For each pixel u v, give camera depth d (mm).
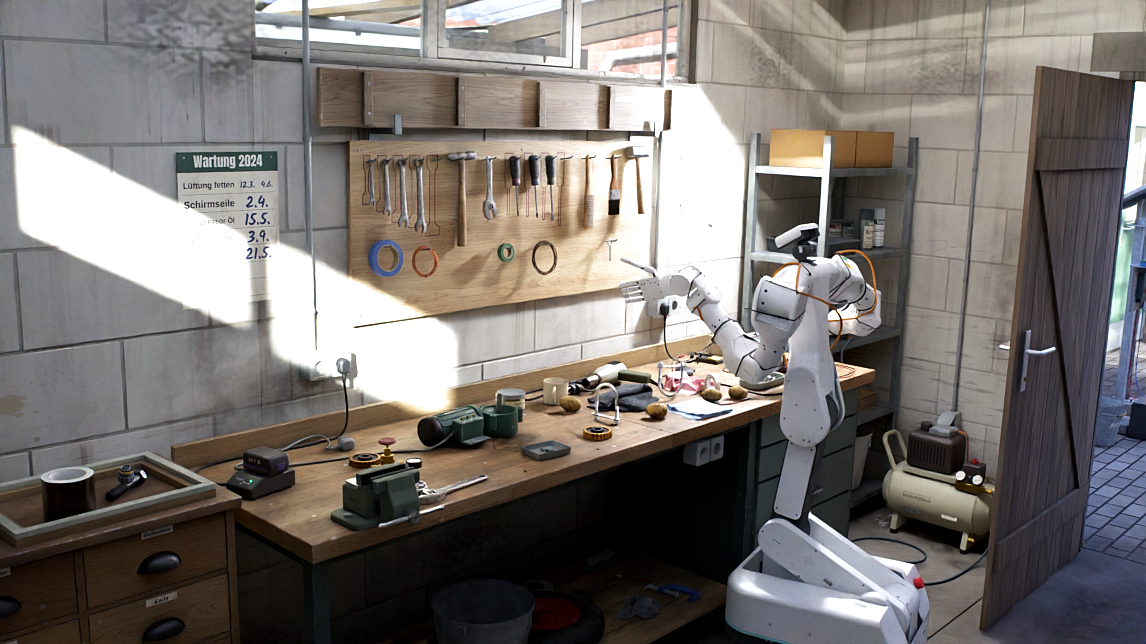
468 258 3518
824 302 3192
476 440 3094
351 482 2535
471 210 3497
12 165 2467
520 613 3181
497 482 2818
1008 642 3823
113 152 2638
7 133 2450
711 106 4400
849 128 5154
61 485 2259
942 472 4685
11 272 2500
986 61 4651
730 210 4604
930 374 5015
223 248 2891
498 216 3588
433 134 3371
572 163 3811
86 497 2296
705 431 3429
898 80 4949
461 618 3207
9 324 2513
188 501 2432
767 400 3725
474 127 3347
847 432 4203
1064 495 4330
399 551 3515
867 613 3207
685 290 3417
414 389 3463
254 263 2967
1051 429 4084
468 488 2766
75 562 2241
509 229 3633
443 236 3426
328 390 3220
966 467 4636
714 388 3745
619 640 3436
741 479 3763
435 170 3362
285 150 2996
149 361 2788
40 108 2493
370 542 2491
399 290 3328
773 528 3445
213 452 2900
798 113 4884
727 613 3444
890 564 3575
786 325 3165
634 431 3314
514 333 3758
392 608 3526
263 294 3001
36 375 2578
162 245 2767
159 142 2721
